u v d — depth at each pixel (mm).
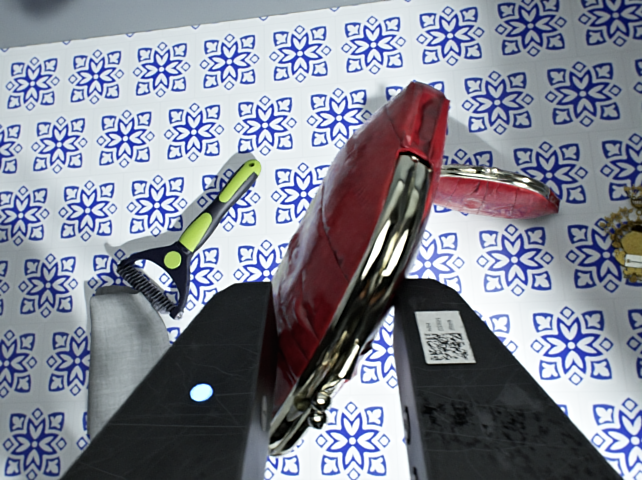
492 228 530
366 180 142
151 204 595
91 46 652
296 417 139
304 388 137
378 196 135
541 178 533
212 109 608
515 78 558
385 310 139
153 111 619
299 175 574
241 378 115
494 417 105
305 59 602
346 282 134
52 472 550
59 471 549
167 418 108
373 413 512
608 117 535
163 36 638
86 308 581
